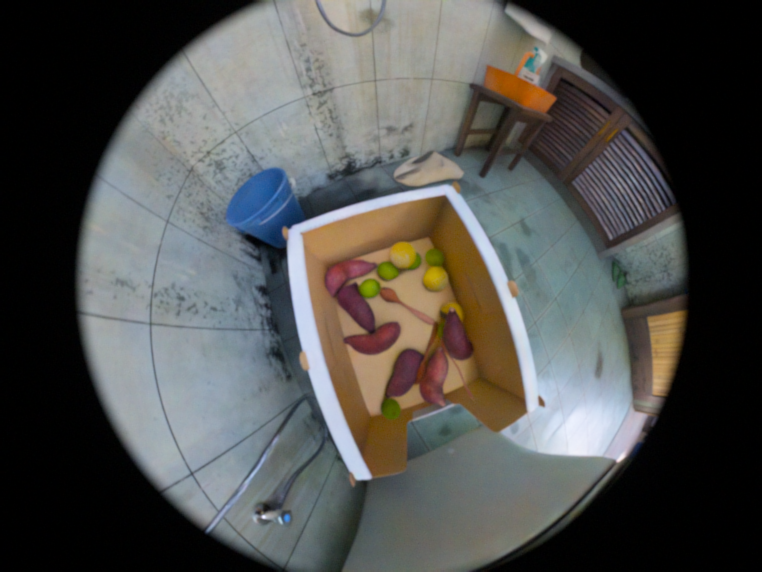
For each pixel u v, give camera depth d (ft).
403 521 0.385
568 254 1.690
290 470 0.593
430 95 1.250
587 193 1.379
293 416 1.037
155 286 0.391
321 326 1.078
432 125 1.742
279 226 1.460
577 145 1.068
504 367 0.942
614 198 0.875
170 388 0.288
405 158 2.246
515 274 1.644
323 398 0.676
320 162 1.715
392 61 0.761
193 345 0.551
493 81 0.833
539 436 0.989
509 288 0.804
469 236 1.054
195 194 0.811
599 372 1.059
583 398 1.004
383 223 1.291
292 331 1.570
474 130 1.782
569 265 1.636
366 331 1.543
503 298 0.780
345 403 0.929
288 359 1.484
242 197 1.364
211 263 0.938
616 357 1.026
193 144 0.593
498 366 1.021
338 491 0.716
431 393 1.146
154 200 0.380
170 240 0.542
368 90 1.045
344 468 1.026
